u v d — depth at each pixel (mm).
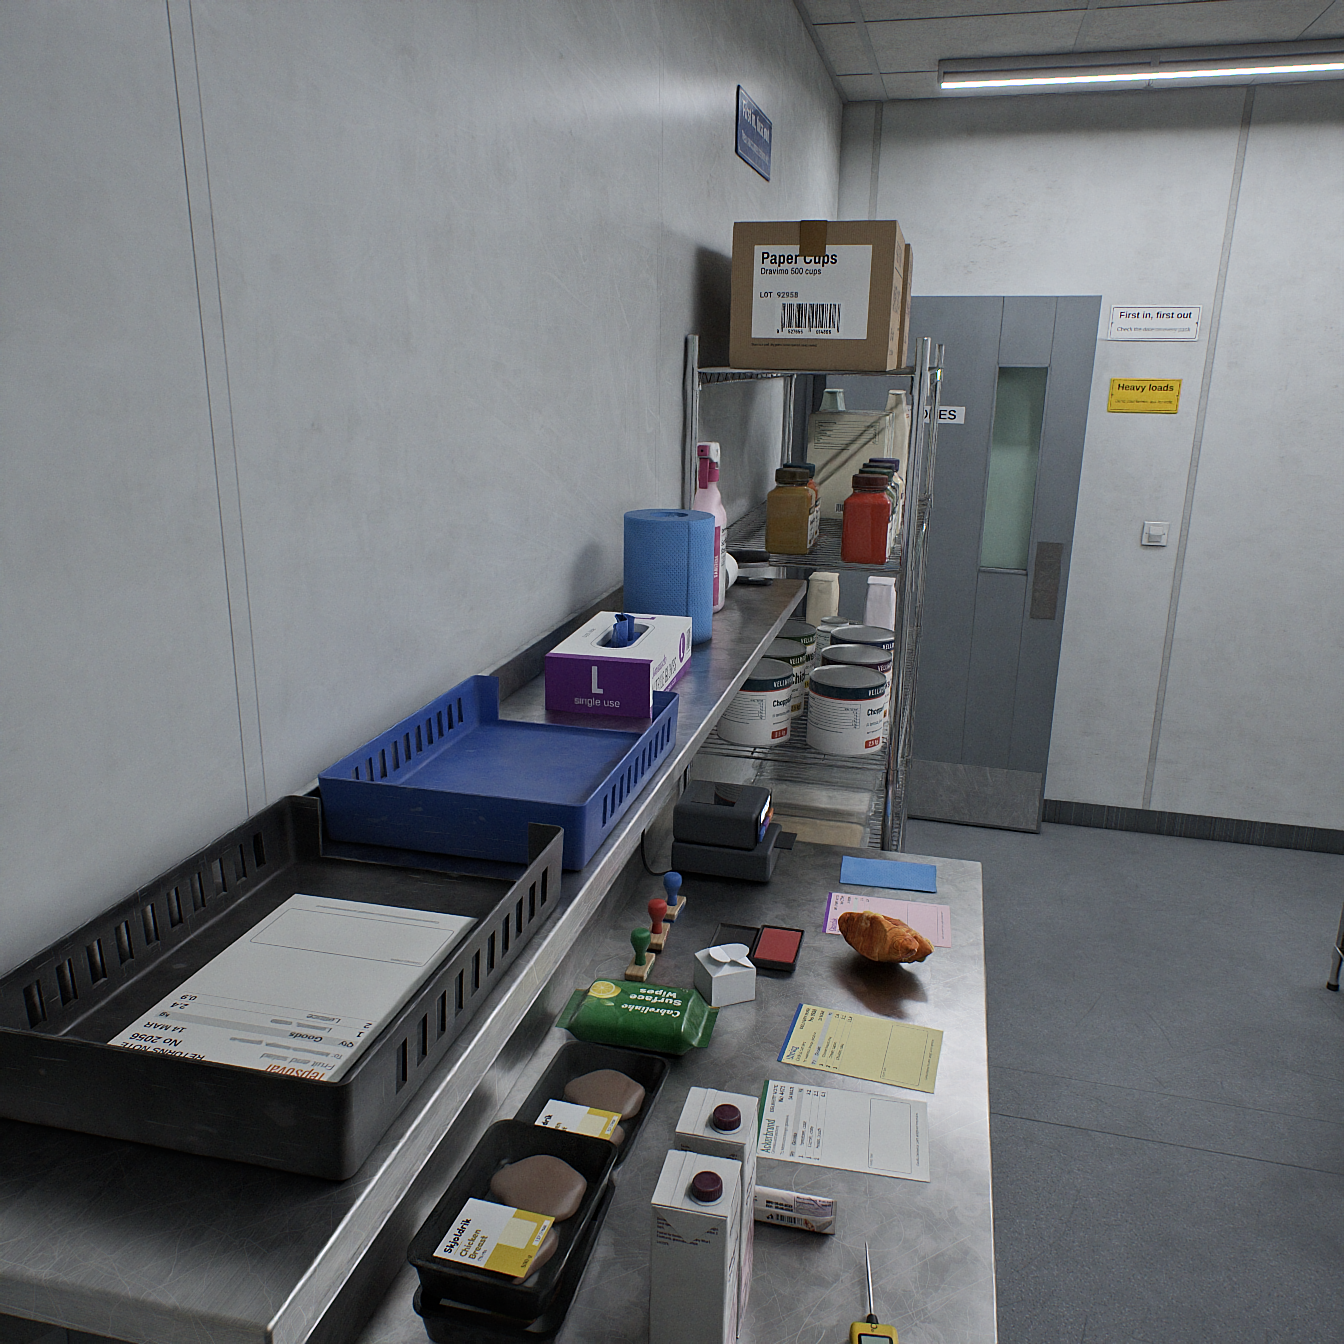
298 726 942
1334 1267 2401
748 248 2084
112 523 718
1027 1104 2880
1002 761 4461
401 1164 596
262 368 856
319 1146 561
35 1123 604
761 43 2587
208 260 788
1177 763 4438
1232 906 3945
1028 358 4060
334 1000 714
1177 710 4386
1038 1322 2241
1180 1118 2844
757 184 2678
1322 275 3903
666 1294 996
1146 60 3382
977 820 4549
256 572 868
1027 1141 2746
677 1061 1534
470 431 1224
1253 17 3068
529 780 1084
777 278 2086
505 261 1280
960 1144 1386
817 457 2754
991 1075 2991
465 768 1112
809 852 2181
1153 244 3996
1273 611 4213
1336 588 4143
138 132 716
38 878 683
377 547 1046
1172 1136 2778
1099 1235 2463
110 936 713
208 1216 546
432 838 925
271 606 891
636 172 1737
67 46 658
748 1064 1530
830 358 2102
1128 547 4273
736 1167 1019
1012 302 4028
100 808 728
